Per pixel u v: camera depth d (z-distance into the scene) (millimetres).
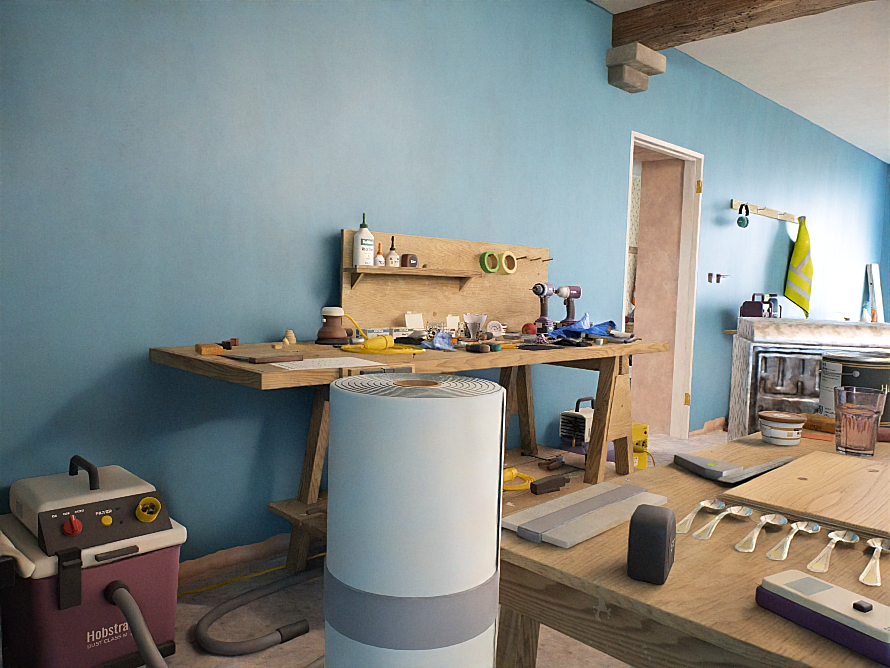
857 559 785
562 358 2621
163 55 2265
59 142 2070
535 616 771
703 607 654
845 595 628
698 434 5235
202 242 2404
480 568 634
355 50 2795
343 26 2747
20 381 2044
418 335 2604
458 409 603
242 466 2574
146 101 2238
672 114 4618
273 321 2622
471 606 625
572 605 734
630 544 704
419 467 596
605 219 4148
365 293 2822
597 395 3003
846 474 1099
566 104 3799
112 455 2243
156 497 1869
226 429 2518
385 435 597
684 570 740
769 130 5766
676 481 1083
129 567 1758
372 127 2883
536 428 3819
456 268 3180
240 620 2209
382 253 2808
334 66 2731
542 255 3620
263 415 2621
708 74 4937
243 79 2467
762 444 1366
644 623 674
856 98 5600
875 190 8040
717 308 5313
